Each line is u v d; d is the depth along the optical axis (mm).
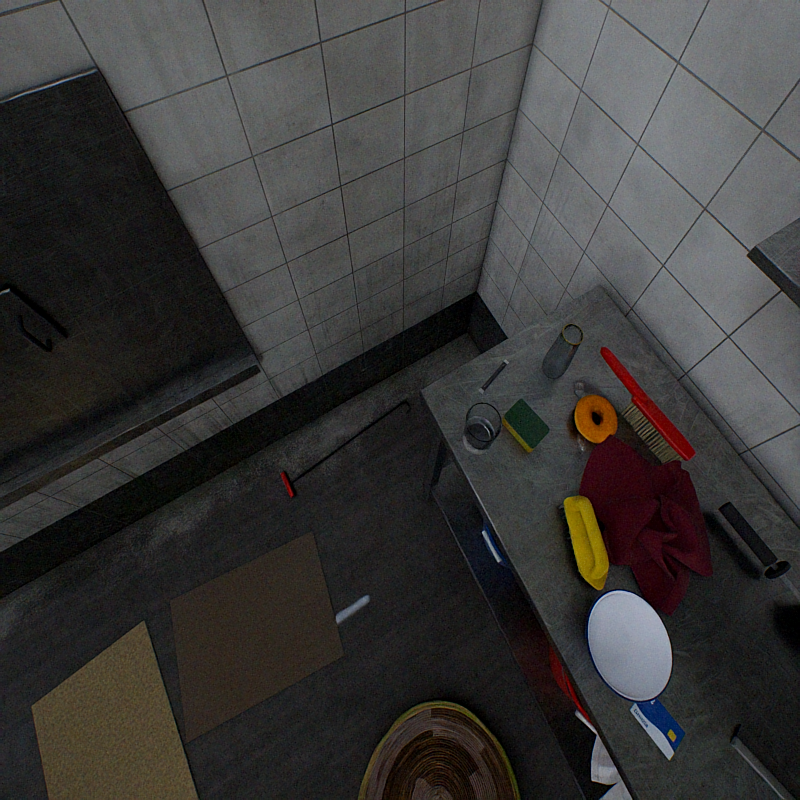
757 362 860
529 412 954
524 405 961
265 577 1675
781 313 785
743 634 803
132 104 728
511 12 981
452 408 994
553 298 1395
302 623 1609
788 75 650
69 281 881
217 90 781
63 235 810
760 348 844
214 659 1564
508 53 1059
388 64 916
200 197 910
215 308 1142
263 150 908
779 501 931
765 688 768
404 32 884
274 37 767
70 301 913
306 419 1915
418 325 1830
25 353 946
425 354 2080
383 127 1024
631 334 1076
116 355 1082
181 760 1443
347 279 1362
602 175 1033
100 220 826
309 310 1374
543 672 1335
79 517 1535
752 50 678
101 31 642
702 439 961
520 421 946
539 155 1204
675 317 996
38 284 852
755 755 723
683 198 872
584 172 1080
